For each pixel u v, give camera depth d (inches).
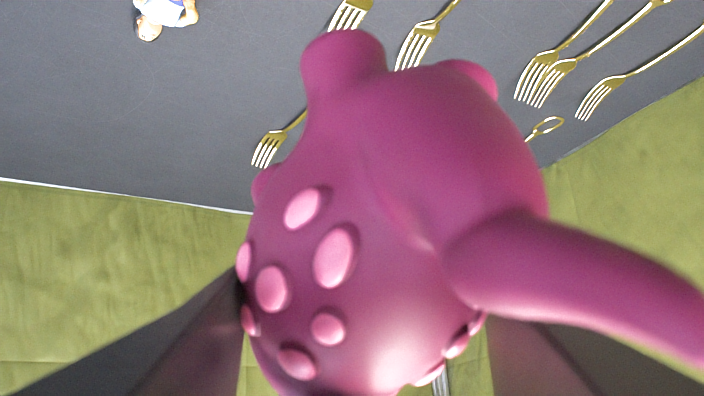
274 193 4.64
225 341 4.64
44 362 28.88
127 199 33.80
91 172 31.00
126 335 3.79
